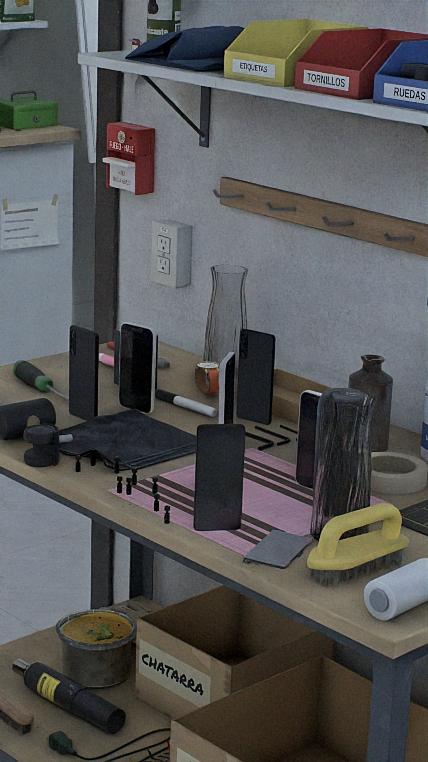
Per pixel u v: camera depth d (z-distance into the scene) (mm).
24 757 2654
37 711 2797
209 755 2399
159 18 2808
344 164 2661
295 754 2682
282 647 2727
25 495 4402
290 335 2835
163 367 2896
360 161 2633
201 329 3011
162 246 2985
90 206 5426
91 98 4838
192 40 2621
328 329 2761
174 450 2493
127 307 3165
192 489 2348
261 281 2864
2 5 4769
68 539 4127
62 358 2946
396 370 2661
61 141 4848
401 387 2660
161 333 3101
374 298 2668
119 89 3046
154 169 3025
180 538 2178
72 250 5421
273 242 2822
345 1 2592
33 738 2710
